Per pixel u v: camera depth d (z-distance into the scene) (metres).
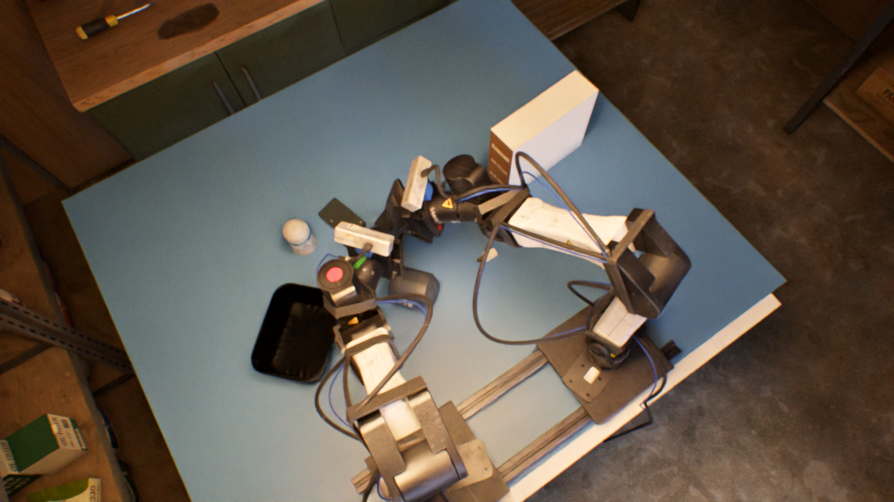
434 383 1.120
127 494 1.430
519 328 1.163
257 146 1.360
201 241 1.258
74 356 1.571
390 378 0.665
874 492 1.852
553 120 1.132
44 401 1.501
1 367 1.552
